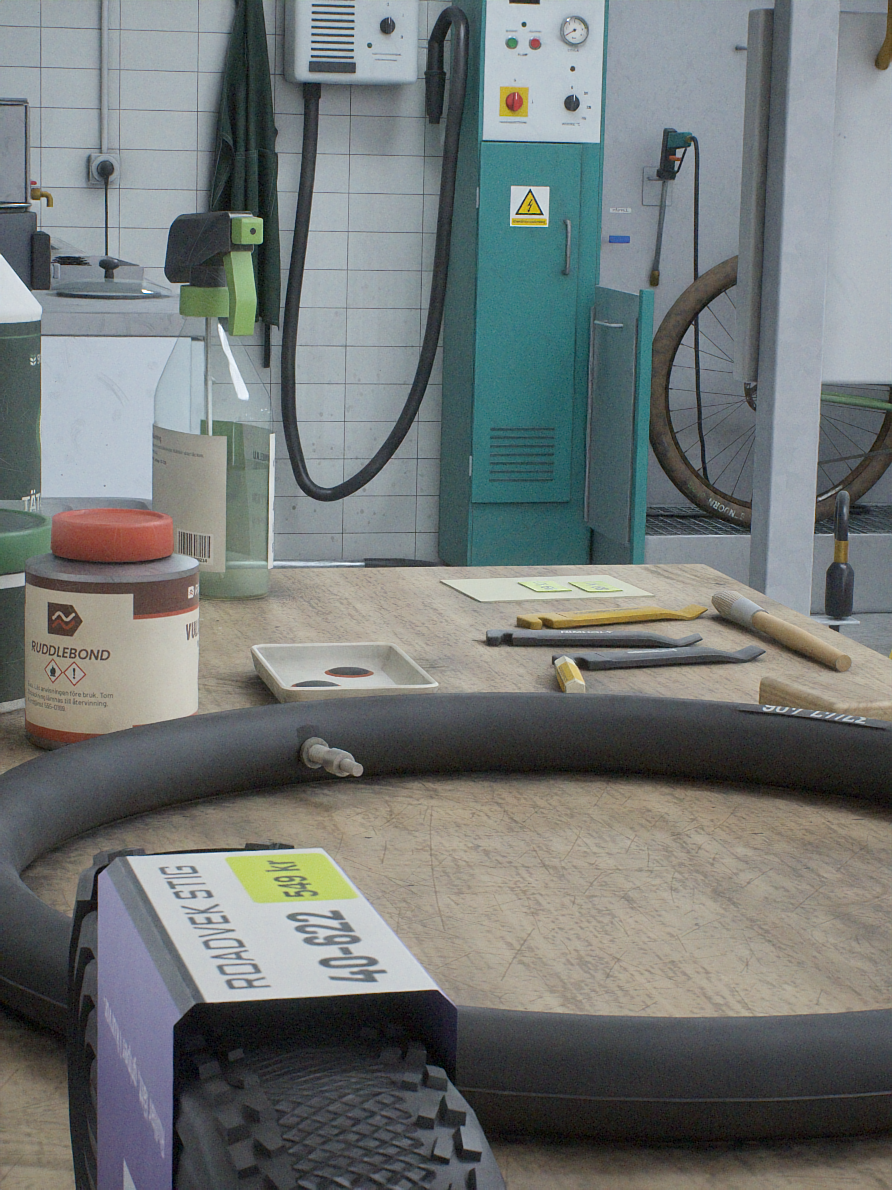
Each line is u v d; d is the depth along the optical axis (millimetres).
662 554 6680
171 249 1605
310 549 7285
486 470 6986
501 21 6808
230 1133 465
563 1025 740
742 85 7313
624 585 1658
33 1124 748
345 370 7222
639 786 1153
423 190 7186
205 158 7045
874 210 2149
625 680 1376
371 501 7300
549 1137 748
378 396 7254
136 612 1171
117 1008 556
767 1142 749
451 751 1156
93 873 601
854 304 2159
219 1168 460
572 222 6923
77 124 6958
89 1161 615
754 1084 733
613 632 1471
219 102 7028
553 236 6919
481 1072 735
